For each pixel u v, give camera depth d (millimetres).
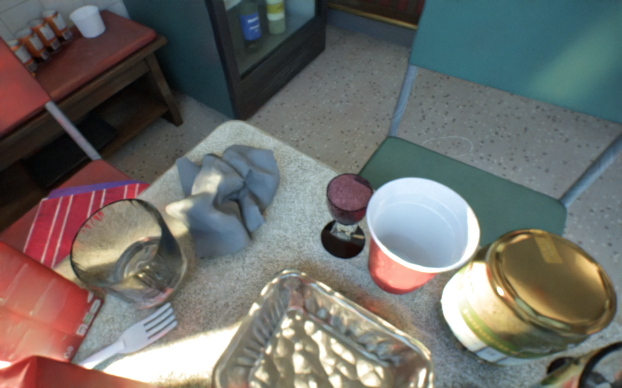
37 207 788
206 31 1211
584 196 1141
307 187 417
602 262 1007
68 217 754
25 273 263
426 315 313
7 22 1227
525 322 199
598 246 1036
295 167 439
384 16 1697
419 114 1466
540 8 485
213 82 1431
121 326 341
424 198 286
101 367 320
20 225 762
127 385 208
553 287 202
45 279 282
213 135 494
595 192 1145
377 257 282
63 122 772
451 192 267
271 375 298
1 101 665
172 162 1473
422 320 311
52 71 1165
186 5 1185
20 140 1100
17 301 259
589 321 189
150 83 1452
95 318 350
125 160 1517
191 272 368
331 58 1793
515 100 1447
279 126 1528
